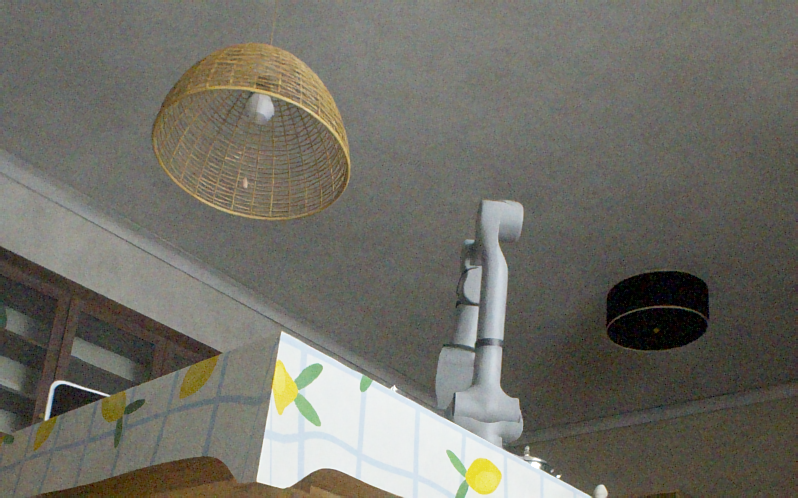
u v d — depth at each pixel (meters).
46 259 3.906
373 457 0.960
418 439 1.026
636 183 3.499
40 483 1.189
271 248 4.298
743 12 2.645
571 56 2.888
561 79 2.993
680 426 5.655
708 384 5.308
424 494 1.013
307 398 0.886
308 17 2.847
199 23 2.922
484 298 1.370
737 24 2.690
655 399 5.622
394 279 4.467
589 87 3.015
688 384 5.339
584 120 3.177
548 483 1.249
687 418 5.635
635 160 3.363
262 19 2.876
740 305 4.347
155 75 3.190
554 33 2.802
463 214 3.838
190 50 3.048
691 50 2.809
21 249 3.820
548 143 3.321
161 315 4.349
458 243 4.072
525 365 5.325
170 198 3.964
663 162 3.356
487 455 1.137
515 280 4.346
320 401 0.902
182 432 0.951
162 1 2.847
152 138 1.906
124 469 1.020
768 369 5.017
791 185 3.408
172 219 4.136
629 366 5.179
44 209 3.927
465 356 1.598
